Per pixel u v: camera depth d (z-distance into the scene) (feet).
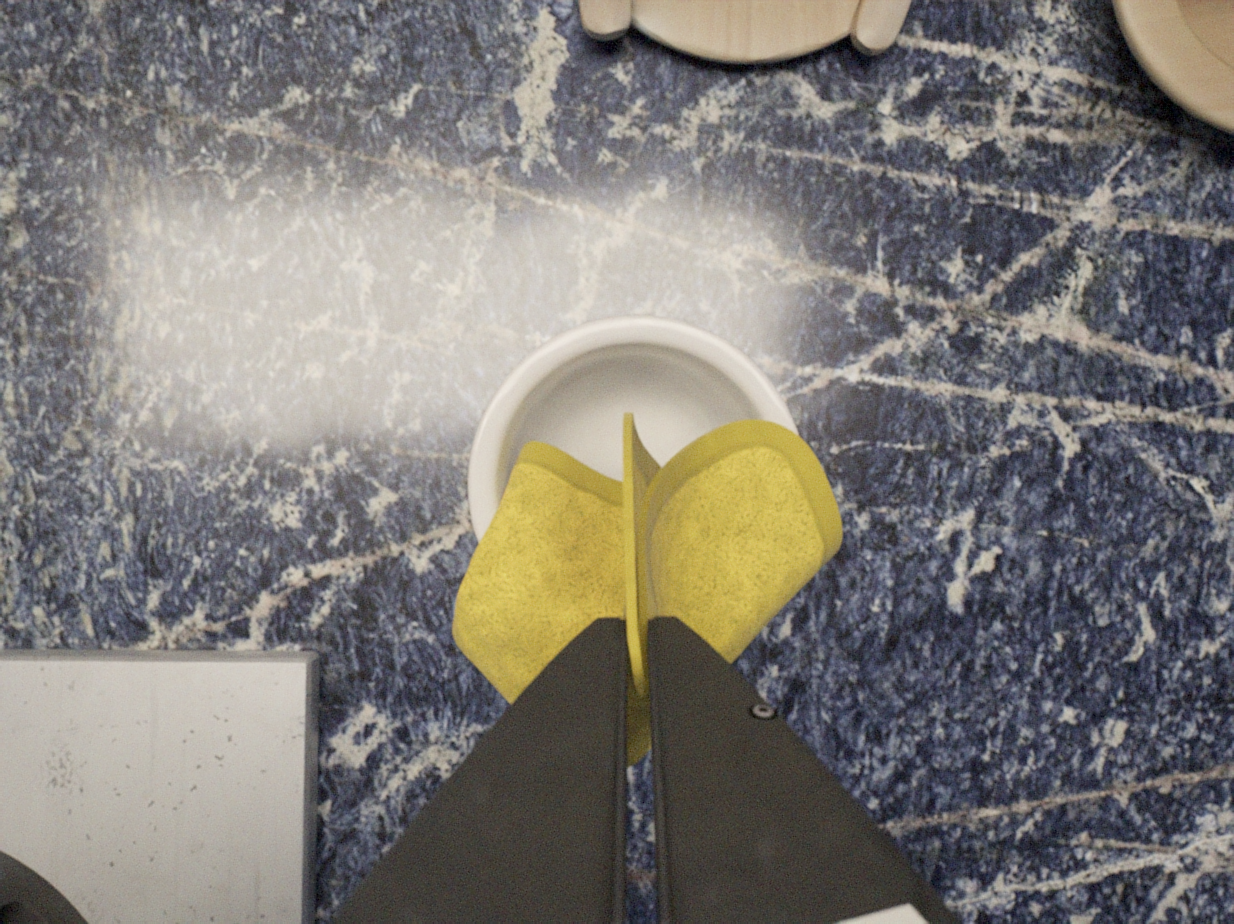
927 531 1.034
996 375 1.038
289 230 1.000
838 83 1.029
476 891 0.351
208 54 0.996
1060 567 1.042
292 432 1.000
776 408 0.825
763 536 0.813
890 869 0.358
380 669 1.005
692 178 1.021
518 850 0.373
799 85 1.027
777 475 0.817
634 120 1.018
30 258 0.987
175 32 0.994
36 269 0.987
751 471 0.815
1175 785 1.048
